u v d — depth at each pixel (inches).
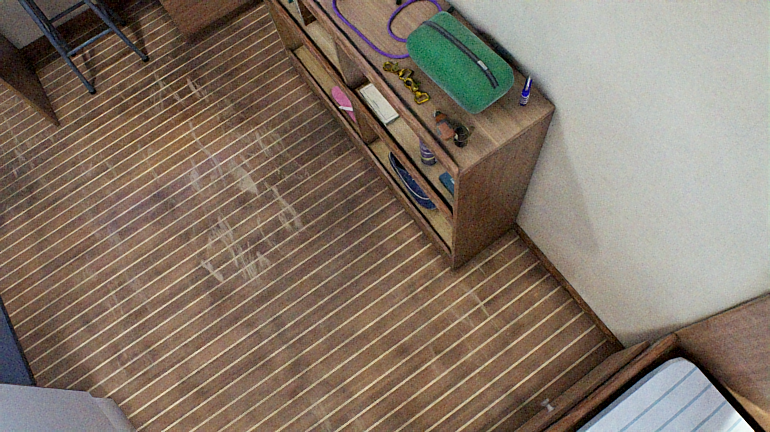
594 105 40.73
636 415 44.87
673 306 48.29
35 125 90.74
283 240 77.63
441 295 72.13
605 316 64.16
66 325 76.19
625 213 46.14
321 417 67.81
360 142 77.53
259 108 86.90
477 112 44.63
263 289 75.12
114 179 84.75
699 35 28.39
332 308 73.04
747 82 27.47
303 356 70.99
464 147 45.04
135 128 88.11
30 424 52.18
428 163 59.81
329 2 52.74
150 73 92.24
